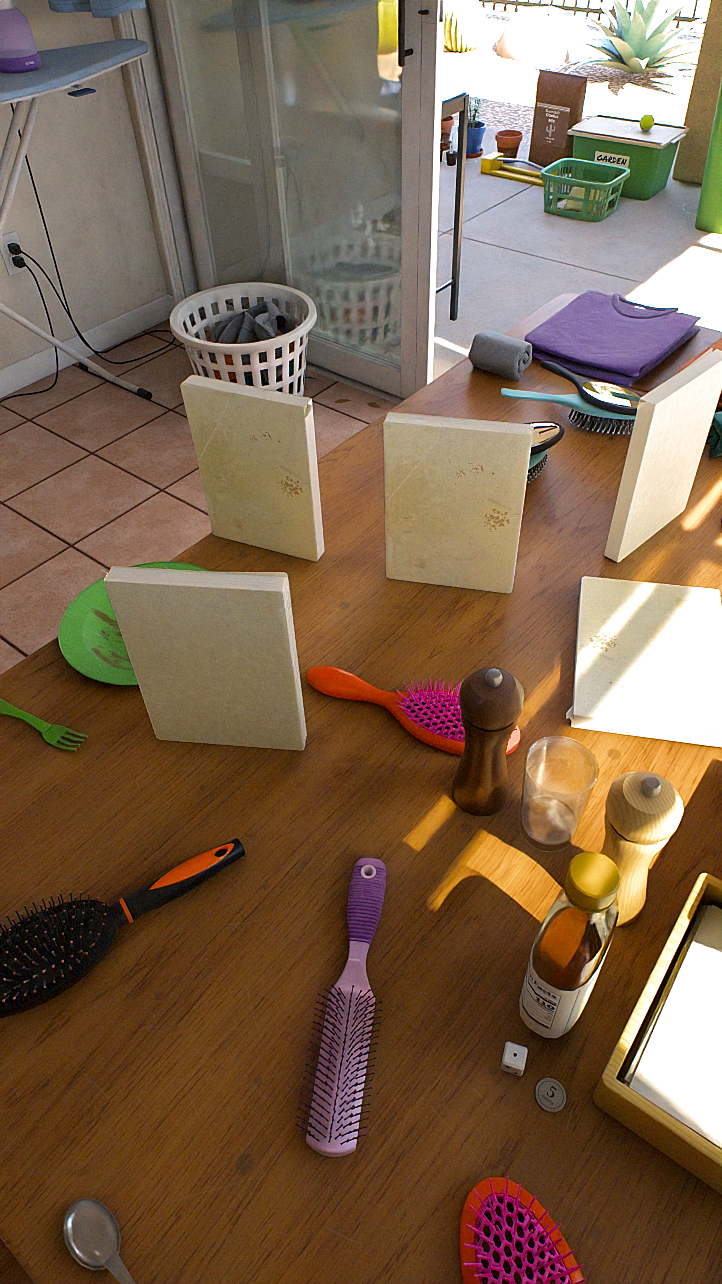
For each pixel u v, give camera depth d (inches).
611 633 35.07
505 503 34.70
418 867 28.55
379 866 27.99
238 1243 21.39
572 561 39.59
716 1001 24.07
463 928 26.99
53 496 95.33
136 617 27.90
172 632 28.22
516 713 26.25
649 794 22.98
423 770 31.37
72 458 100.74
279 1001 25.54
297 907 27.65
